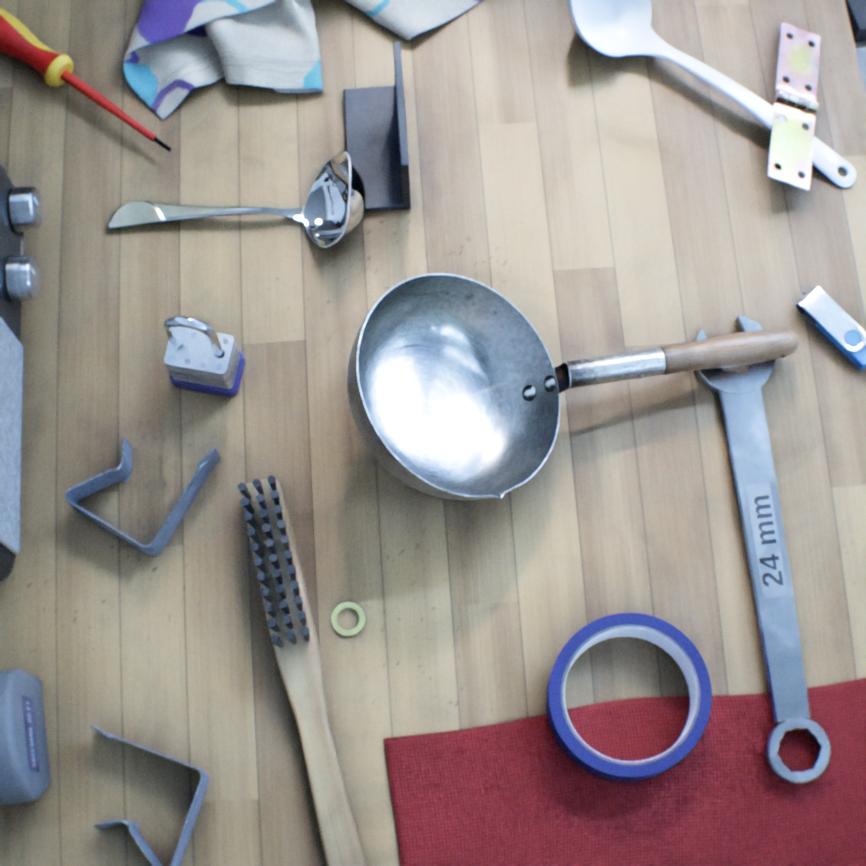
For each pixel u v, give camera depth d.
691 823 0.809
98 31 0.970
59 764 0.822
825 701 0.827
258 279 0.912
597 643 0.841
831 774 0.814
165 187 0.932
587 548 0.858
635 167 0.933
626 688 0.833
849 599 0.847
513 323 0.872
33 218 0.858
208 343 0.858
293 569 0.816
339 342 0.899
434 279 0.848
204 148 0.940
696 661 0.811
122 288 0.911
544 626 0.845
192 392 0.890
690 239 0.917
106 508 0.868
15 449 0.837
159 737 0.827
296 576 0.839
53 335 0.902
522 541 0.860
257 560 0.817
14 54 0.949
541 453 0.850
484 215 0.923
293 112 0.948
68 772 0.821
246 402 0.888
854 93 0.949
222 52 0.942
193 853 0.807
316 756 0.808
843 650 0.838
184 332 0.861
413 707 0.831
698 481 0.870
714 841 0.805
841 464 0.872
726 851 0.803
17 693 0.777
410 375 0.866
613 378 0.854
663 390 0.887
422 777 0.818
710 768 0.818
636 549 0.858
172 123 0.946
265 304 0.907
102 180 0.935
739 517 0.863
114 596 0.852
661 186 0.929
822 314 0.890
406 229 0.921
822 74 0.954
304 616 0.808
